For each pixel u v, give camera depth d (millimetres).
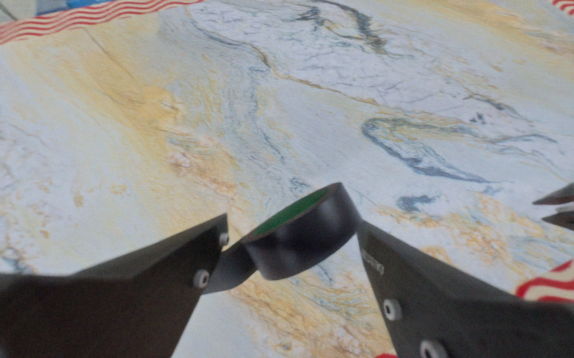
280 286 185
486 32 325
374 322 174
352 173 229
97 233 206
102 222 210
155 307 63
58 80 292
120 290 52
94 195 222
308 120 259
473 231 203
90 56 311
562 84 279
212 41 323
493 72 290
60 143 249
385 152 240
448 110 263
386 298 79
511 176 226
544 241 198
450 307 51
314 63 301
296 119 260
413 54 306
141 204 217
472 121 256
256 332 172
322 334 171
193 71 296
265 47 316
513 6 352
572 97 270
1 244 202
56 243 202
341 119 259
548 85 279
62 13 362
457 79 285
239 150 243
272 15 349
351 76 289
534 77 285
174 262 70
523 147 241
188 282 78
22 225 210
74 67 302
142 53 313
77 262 195
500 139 245
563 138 245
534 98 270
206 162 237
